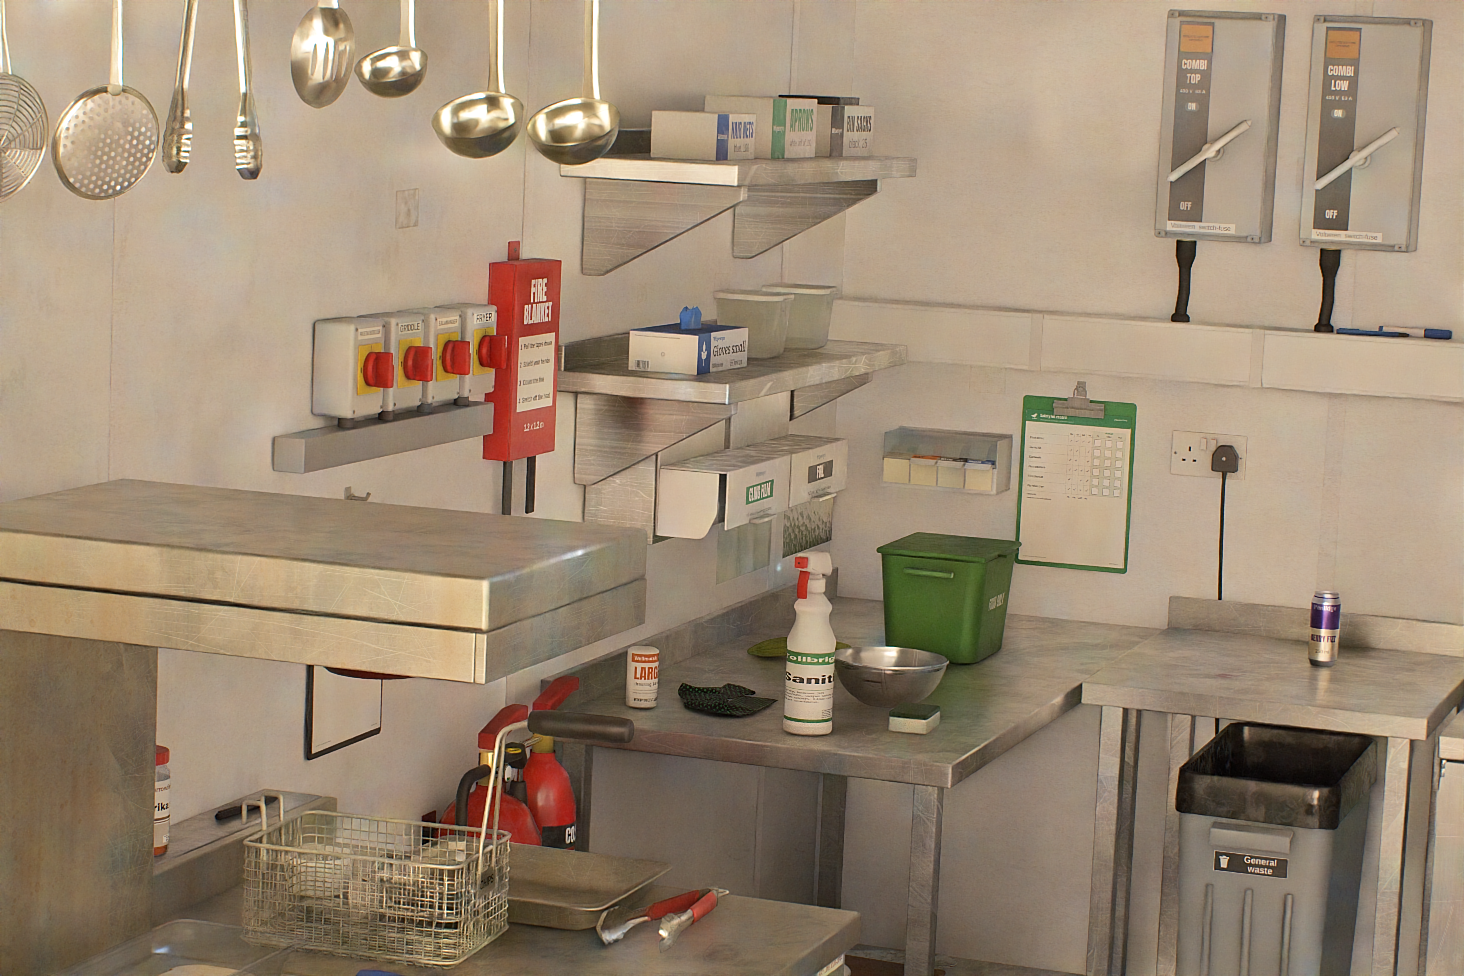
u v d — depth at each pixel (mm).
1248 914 5862
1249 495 6437
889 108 6604
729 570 6190
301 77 3148
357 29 4583
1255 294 6392
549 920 4065
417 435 4757
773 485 5613
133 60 4033
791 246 6363
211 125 4225
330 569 3273
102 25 3959
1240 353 6313
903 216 6617
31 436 3889
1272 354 6292
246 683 4441
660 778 5942
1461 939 5673
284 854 4034
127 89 3231
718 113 5301
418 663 3250
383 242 4715
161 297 4144
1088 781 6608
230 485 4353
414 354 4663
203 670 4327
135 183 3201
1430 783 6375
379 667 3266
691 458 5567
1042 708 5657
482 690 5173
